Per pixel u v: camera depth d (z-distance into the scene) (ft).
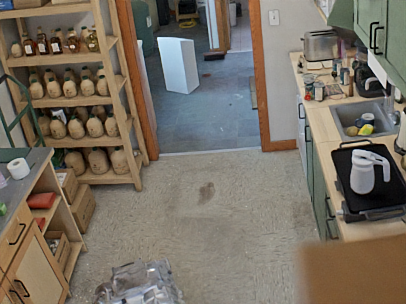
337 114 7.771
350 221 4.920
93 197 8.996
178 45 13.909
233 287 7.001
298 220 8.681
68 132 9.341
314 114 7.514
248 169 10.480
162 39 14.096
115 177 9.477
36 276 5.504
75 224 7.413
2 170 6.100
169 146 11.514
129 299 5.890
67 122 9.781
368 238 0.517
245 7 23.953
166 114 13.230
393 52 4.951
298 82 8.759
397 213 4.784
